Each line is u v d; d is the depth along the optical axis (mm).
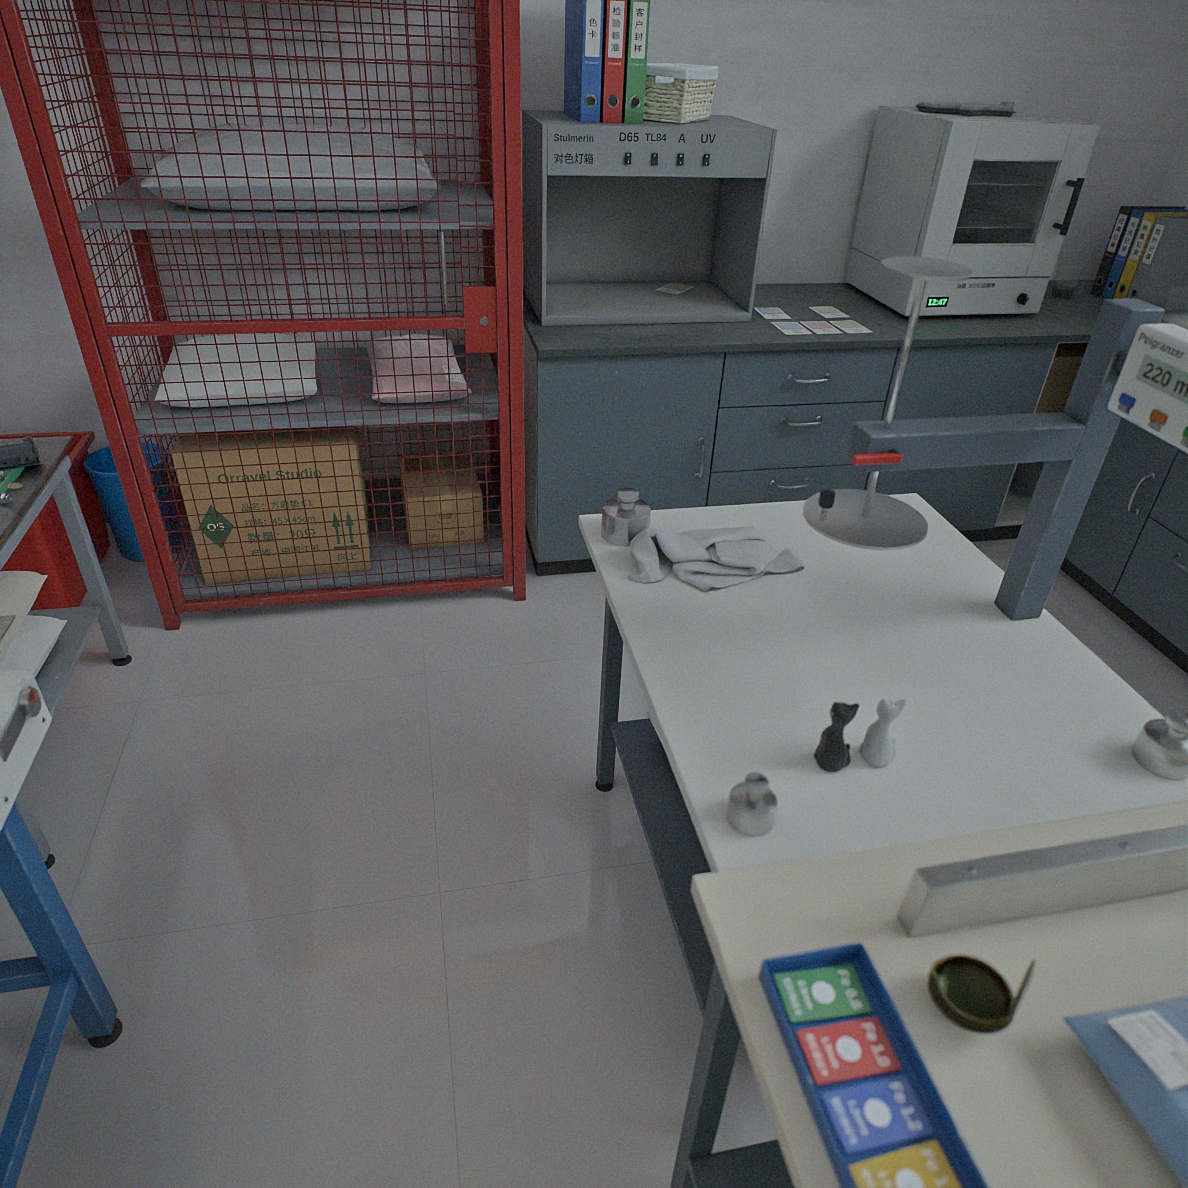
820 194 3117
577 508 2870
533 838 2086
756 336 2700
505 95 2081
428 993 1746
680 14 2712
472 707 2470
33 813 1902
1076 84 3086
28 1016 1673
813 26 2808
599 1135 1537
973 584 1661
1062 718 1343
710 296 2955
